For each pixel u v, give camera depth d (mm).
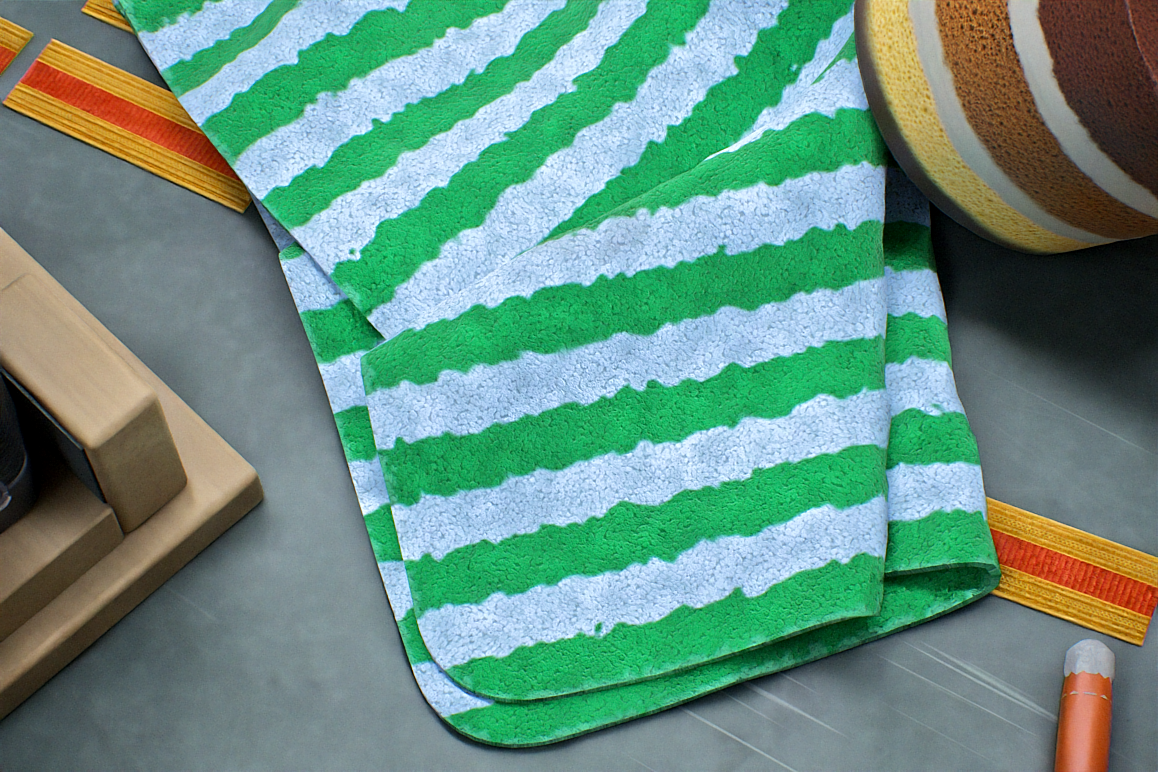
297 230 535
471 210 533
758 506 508
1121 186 484
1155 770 494
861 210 521
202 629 513
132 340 544
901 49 505
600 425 517
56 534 495
